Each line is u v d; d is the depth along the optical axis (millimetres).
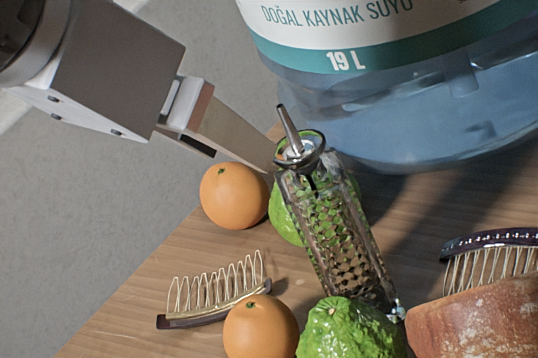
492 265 979
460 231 1020
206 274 1087
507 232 983
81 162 1226
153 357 1033
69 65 728
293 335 955
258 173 1101
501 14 985
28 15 693
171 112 782
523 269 965
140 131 770
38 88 728
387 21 979
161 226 1301
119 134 770
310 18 999
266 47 1064
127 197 1268
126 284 1114
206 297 1065
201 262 1102
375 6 974
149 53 764
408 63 997
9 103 1190
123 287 1113
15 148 1175
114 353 1052
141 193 1279
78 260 1237
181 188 1313
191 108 775
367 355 885
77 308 1243
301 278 1043
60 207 1216
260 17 1039
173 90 782
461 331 827
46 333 1221
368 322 892
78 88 735
